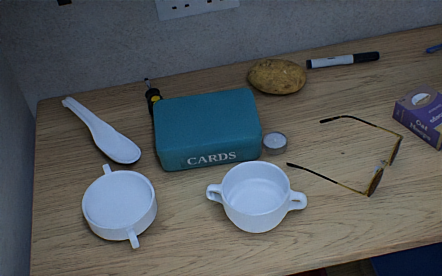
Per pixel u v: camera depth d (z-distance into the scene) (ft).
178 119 3.070
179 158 2.983
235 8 3.375
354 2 3.508
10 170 2.977
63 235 2.851
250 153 3.024
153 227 2.838
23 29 3.207
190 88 3.513
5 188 2.838
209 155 2.994
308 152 3.084
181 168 3.046
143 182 2.882
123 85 3.585
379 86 3.384
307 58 3.612
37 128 3.388
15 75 3.423
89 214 2.801
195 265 2.673
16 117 3.289
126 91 3.544
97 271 2.695
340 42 3.721
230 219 2.743
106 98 3.516
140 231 2.748
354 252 2.654
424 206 2.787
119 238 2.728
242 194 2.904
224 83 3.518
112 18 3.265
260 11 3.424
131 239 2.632
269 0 3.379
